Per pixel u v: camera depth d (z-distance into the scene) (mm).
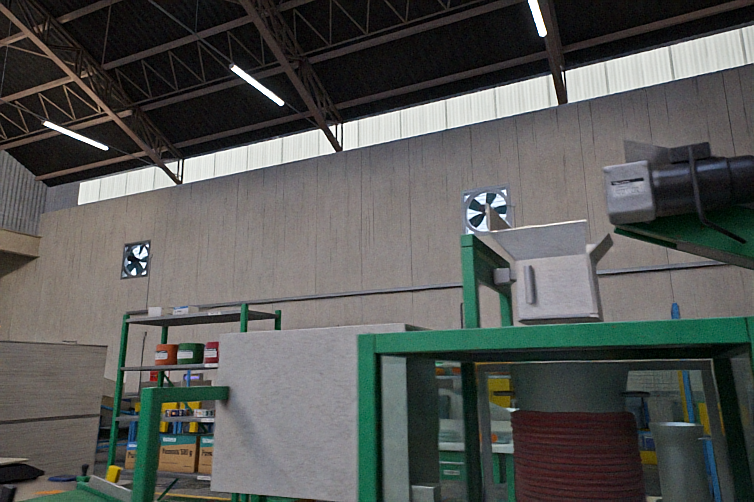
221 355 1780
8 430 5674
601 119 10500
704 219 1072
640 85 10380
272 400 1664
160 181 15414
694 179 1088
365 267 12021
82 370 6440
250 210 13746
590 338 949
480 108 11680
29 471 2501
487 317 10650
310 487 1552
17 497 2126
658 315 9422
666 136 9952
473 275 1251
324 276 12424
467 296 1247
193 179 14886
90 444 6436
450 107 11992
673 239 1221
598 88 10702
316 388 1608
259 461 1640
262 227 13474
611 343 933
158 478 7656
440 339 1062
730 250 1159
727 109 9631
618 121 10359
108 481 2069
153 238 14995
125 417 4631
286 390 1650
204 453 4307
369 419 1091
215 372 13179
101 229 15960
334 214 12651
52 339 15868
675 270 9453
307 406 1609
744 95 9567
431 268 11354
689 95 9933
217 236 14035
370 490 1061
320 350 1628
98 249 15839
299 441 1596
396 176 12154
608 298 9805
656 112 10108
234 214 13943
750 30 9793
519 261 1319
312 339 1647
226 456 1693
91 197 16521
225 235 13928
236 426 1700
